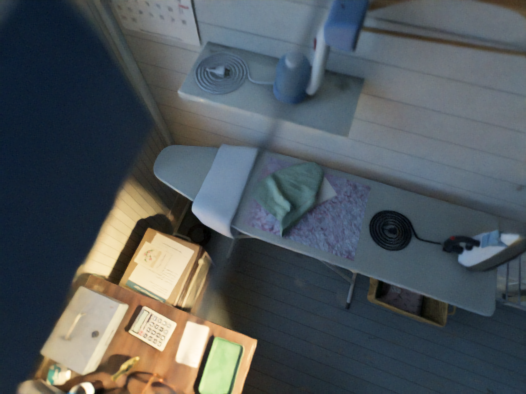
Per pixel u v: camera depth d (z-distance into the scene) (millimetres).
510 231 1298
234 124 1299
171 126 1506
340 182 1202
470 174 1068
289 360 1758
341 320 1834
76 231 228
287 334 1812
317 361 1752
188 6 844
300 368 1740
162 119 1459
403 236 1110
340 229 1126
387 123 988
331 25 593
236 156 1258
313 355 1765
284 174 1220
